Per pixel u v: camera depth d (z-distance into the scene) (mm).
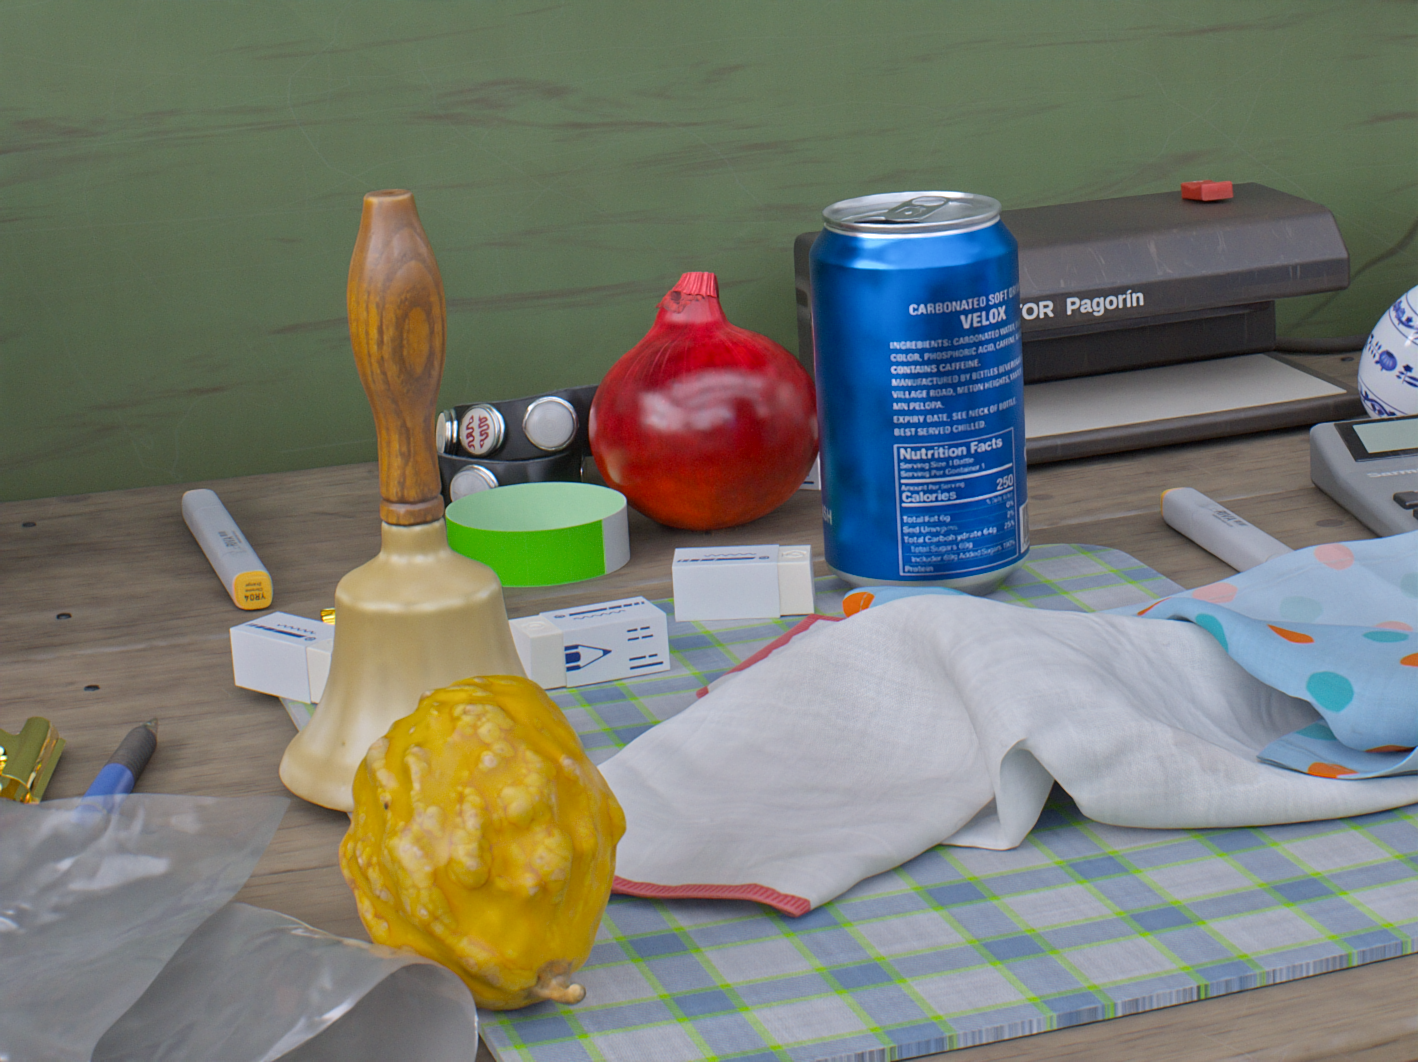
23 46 1186
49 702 961
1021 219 1248
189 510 1138
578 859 712
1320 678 840
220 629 1033
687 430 1094
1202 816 805
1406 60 1376
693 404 1096
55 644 1020
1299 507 1121
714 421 1095
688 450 1094
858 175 1300
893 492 1006
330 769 859
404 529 871
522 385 1262
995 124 1317
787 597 1010
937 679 851
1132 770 800
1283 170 1362
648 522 1143
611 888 790
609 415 1109
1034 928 759
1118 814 803
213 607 1057
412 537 871
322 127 1227
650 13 1265
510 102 1250
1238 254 1221
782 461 1106
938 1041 700
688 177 1276
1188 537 1087
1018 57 1317
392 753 719
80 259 1201
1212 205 1258
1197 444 1214
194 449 1222
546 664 947
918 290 997
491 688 735
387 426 868
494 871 700
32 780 871
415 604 860
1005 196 1321
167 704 958
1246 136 1355
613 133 1265
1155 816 804
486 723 717
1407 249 1385
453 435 1173
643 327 1276
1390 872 780
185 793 881
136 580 1090
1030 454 1180
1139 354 1279
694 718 861
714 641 990
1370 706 832
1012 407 1018
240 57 1214
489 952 700
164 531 1150
